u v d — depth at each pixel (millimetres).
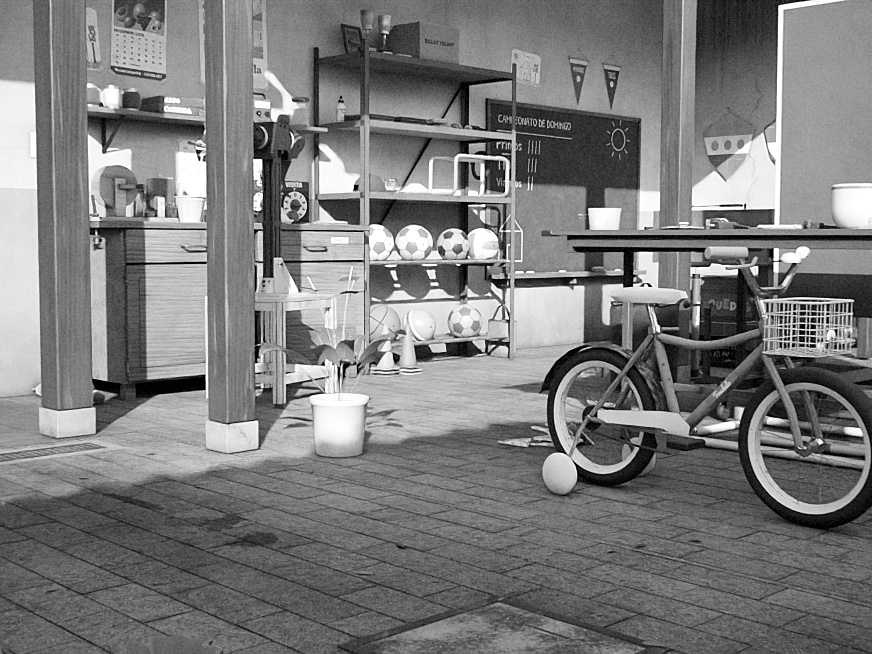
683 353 5739
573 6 7866
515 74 6847
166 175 5739
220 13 3764
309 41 6312
